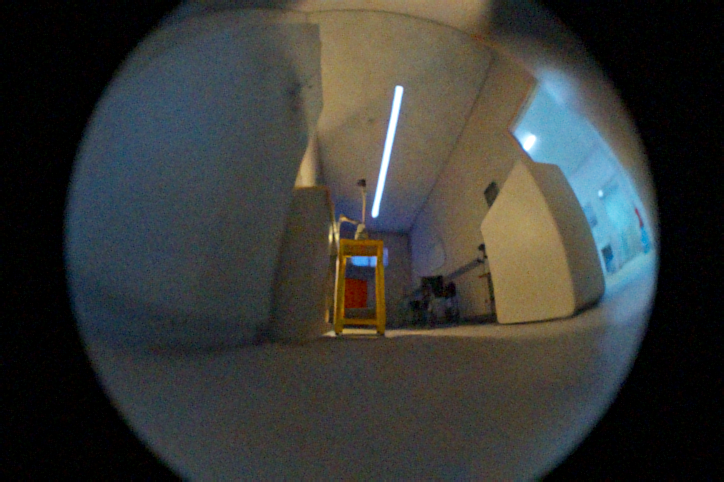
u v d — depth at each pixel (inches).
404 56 63.20
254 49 10.54
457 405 5.97
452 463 1.97
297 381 10.43
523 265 31.22
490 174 81.91
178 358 6.58
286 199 31.64
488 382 7.63
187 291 9.41
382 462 2.70
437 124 103.16
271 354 17.54
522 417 2.69
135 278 4.57
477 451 2.11
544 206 22.63
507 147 64.64
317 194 41.27
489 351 15.60
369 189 171.34
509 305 36.38
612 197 79.44
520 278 32.29
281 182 28.47
